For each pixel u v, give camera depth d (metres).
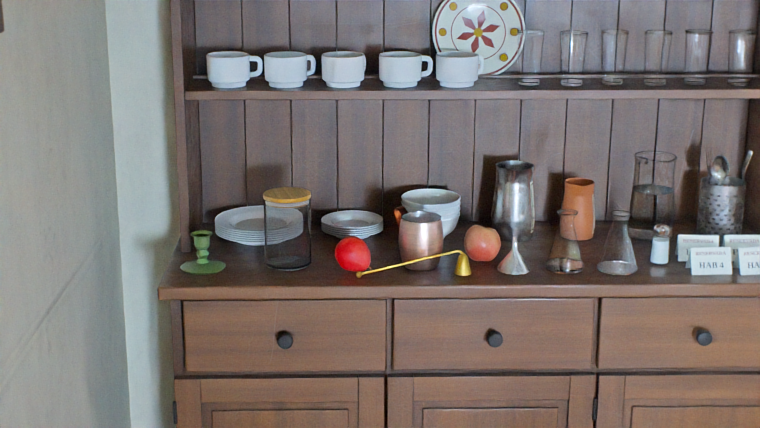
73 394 2.328
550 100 2.734
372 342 2.423
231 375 2.452
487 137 2.755
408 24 2.675
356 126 2.739
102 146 2.621
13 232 1.915
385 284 2.380
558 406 2.486
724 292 2.397
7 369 1.880
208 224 2.782
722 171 2.627
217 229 2.639
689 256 2.465
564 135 2.759
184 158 2.516
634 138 2.766
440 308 2.406
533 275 2.436
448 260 2.529
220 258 2.538
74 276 2.341
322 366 2.436
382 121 2.738
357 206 2.795
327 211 2.796
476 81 2.604
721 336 2.441
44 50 2.119
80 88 2.407
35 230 2.051
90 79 2.502
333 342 2.421
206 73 2.694
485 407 2.480
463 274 2.432
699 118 2.756
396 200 2.793
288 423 2.473
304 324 2.408
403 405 2.465
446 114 2.737
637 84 2.570
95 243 2.543
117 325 2.784
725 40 2.705
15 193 1.927
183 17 2.474
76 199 2.362
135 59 2.696
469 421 2.483
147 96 2.722
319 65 2.696
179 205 2.546
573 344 2.437
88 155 2.477
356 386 2.450
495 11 2.664
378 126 2.741
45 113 2.122
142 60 2.697
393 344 2.427
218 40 2.673
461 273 2.433
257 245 2.621
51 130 2.165
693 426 2.500
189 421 2.462
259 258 2.538
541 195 2.799
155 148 2.757
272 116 2.727
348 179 2.775
